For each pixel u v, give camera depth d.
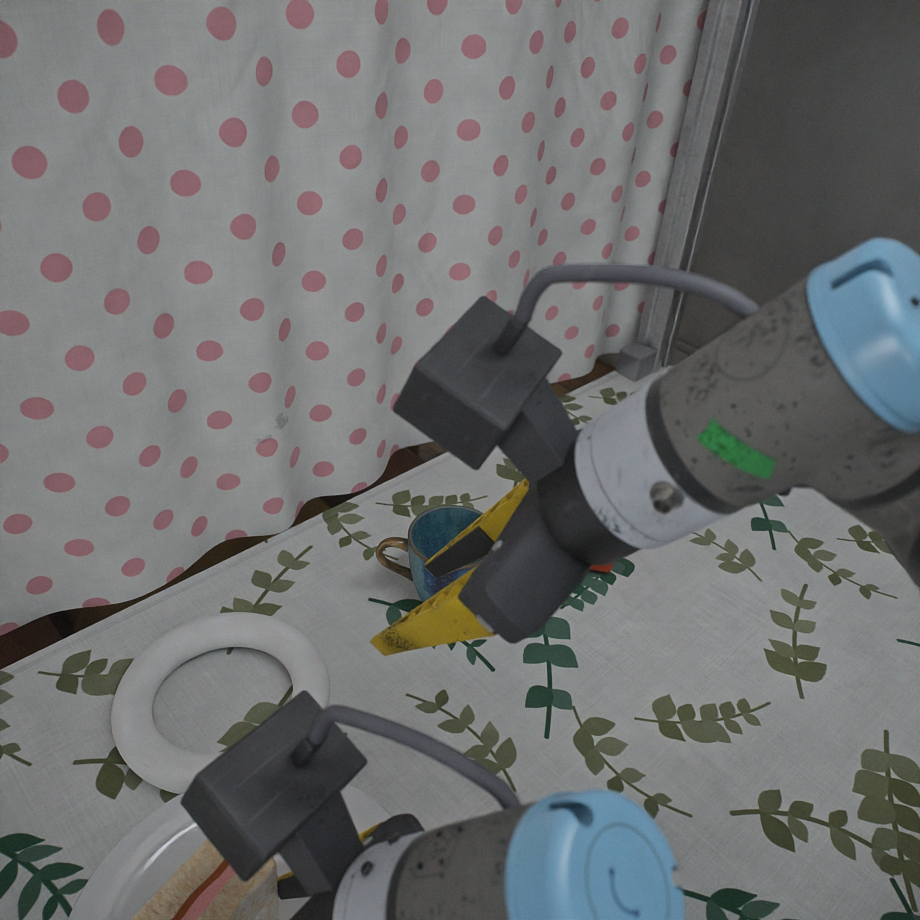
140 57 0.555
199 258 0.653
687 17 0.928
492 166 0.806
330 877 0.356
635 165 1.015
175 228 0.631
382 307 0.804
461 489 0.917
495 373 0.346
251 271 0.672
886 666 0.750
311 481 0.875
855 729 0.693
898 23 1.888
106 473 0.675
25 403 0.615
